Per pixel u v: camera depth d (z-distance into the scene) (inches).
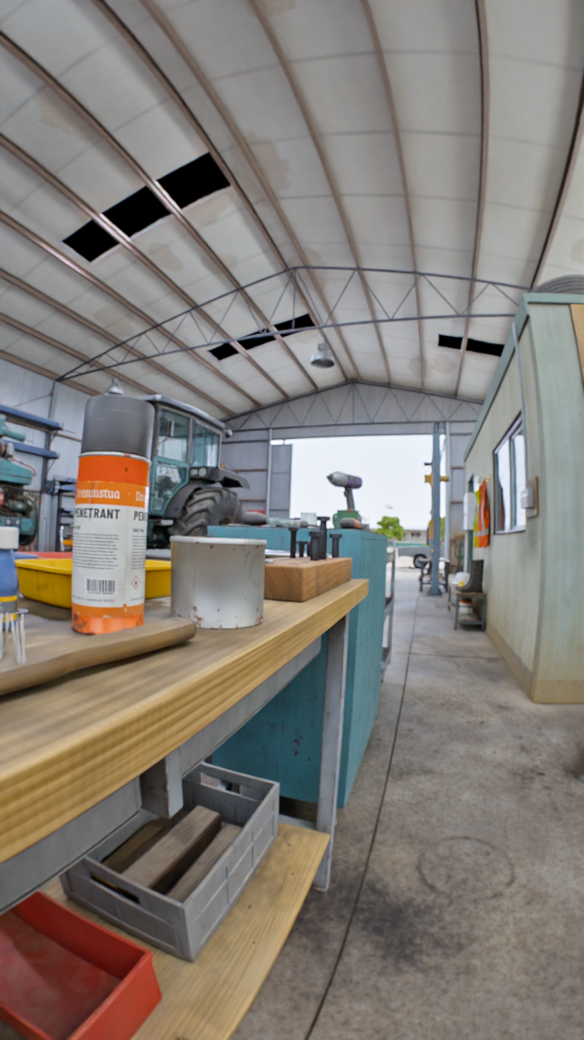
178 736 7.87
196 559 14.04
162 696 7.52
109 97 121.23
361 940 24.50
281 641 14.02
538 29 58.40
